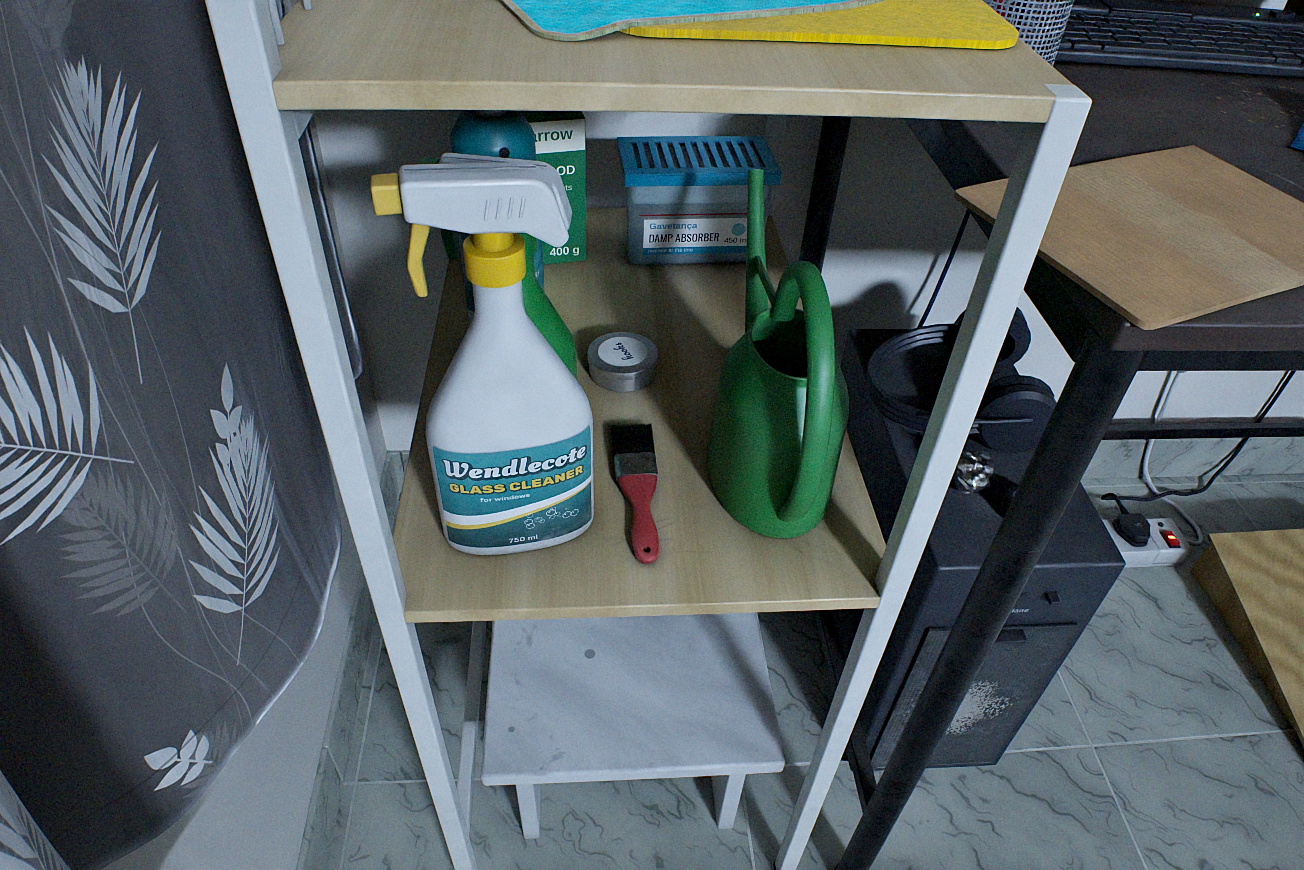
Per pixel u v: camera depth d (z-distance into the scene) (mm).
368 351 1141
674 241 861
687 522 626
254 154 345
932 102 352
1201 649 1165
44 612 360
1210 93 665
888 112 354
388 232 1027
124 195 370
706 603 574
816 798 787
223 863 660
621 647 897
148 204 388
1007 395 815
